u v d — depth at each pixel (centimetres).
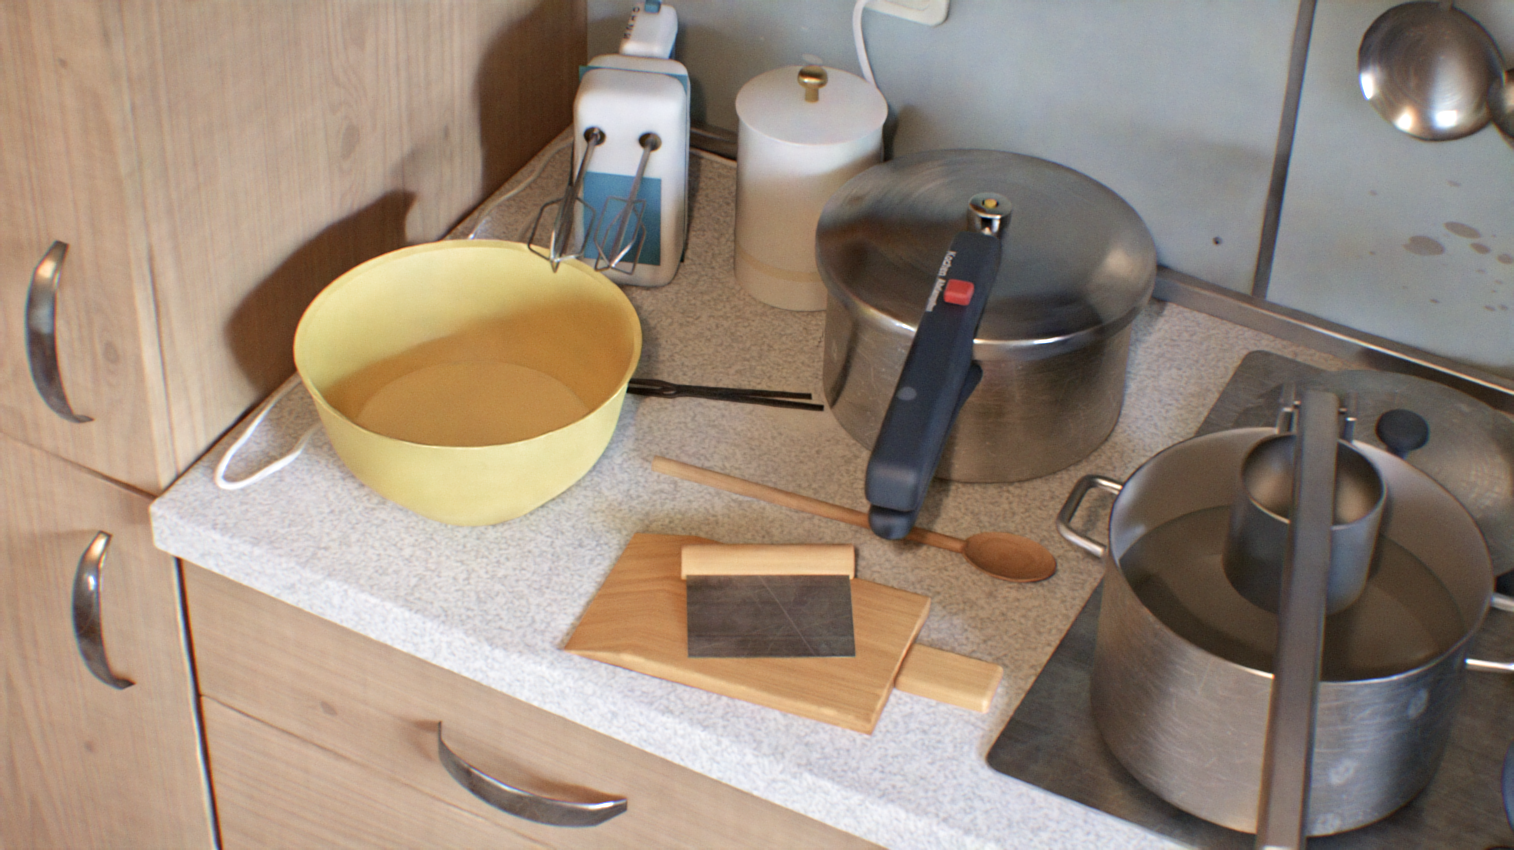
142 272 181.5
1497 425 197.8
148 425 188.8
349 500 191.6
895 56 214.9
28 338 183.7
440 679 188.6
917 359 178.8
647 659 177.9
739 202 208.7
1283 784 146.5
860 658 178.5
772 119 203.0
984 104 213.3
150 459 190.9
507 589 184.8
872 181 198.5
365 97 200.1
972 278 185.5
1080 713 176.5
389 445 179.1
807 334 208.6
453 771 188.4
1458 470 192.1
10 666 215.5
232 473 193.5
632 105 201.9
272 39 186.3
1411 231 200.8
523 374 197.9
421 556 187.2
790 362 205.8
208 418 194.6
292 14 187.5
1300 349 209.2
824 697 175.6
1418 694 160.7
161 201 180.5
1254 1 196.5
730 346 207.1
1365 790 164.7
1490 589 164.7
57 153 177.5
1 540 206.0
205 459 194.6
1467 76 189.3
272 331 198.9
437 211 215.7
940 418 175.7
